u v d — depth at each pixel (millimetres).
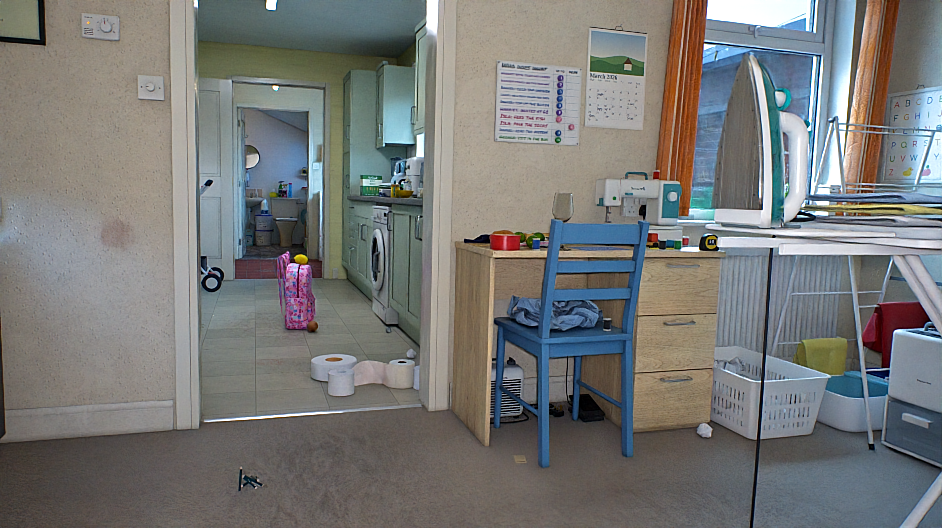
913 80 3258
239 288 6346
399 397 3067
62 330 2430
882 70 3296
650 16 3018
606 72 2975
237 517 1899
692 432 2706
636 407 2653
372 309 5239
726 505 2059
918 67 3233
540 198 2948
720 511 2018
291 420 2718
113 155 2421
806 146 1133
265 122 11617
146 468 2215
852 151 3347
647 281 2608
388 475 2212
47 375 2431
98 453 2328
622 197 2883
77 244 2416
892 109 3357
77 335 2447
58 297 2415
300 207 11946
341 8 5312
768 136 1072
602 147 3013
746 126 1088
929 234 1027
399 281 4394
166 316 2532
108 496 2007
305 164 11895
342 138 7108
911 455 2481
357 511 1955
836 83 3474
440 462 2331
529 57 2864
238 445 2436
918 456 2454
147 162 2457
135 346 2510
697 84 2991
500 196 2890
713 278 2700
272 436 2535
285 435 2549
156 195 2478
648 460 2401
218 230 6750
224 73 6691
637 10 2995
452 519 1922
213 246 6742
